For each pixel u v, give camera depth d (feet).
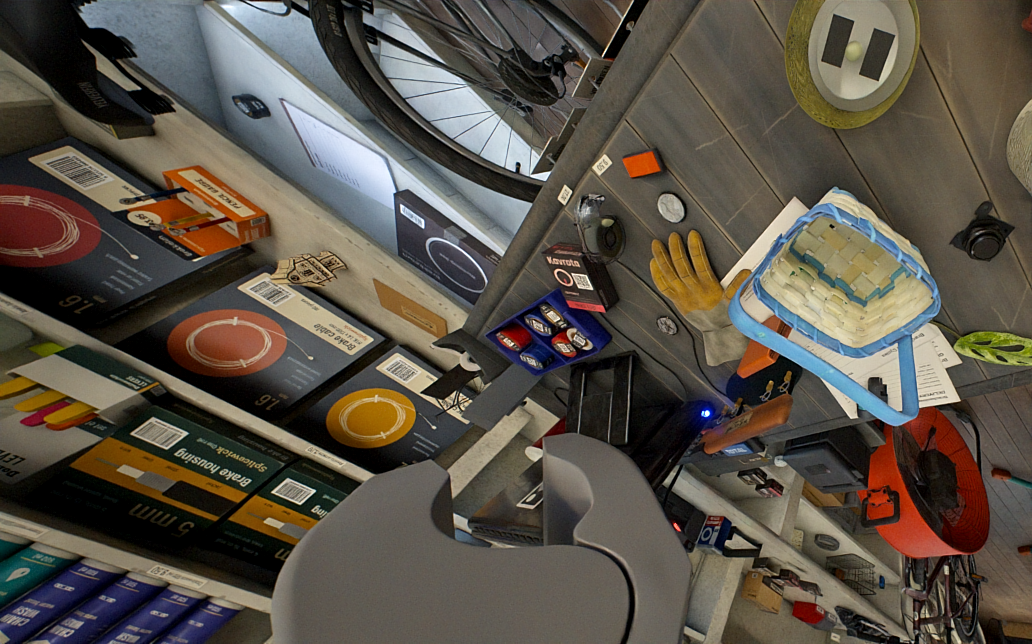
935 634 7.218
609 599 0.253
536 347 2.665
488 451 3.810
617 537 0.307
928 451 4.910
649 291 2.028
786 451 2.861
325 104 3.141
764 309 1.884
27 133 2.751
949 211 1.325
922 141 1.201
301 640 0.205
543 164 1.739
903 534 4.337
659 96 1.327
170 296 3.204
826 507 7.942
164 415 2.654
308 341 3.412
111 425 2.707
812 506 6.079
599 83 1.468
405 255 4.084
